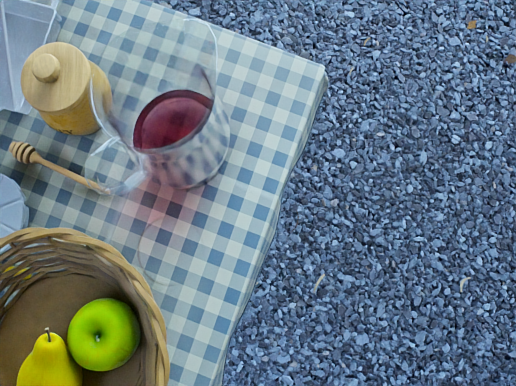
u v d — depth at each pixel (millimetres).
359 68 1408
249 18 1438
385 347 1277
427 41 1421
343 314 1291
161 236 567
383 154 1364
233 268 562
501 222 1339
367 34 1427
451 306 1297
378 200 1343
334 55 1409
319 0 1447
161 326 472
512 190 1347
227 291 557
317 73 603
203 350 546
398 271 1309
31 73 494
